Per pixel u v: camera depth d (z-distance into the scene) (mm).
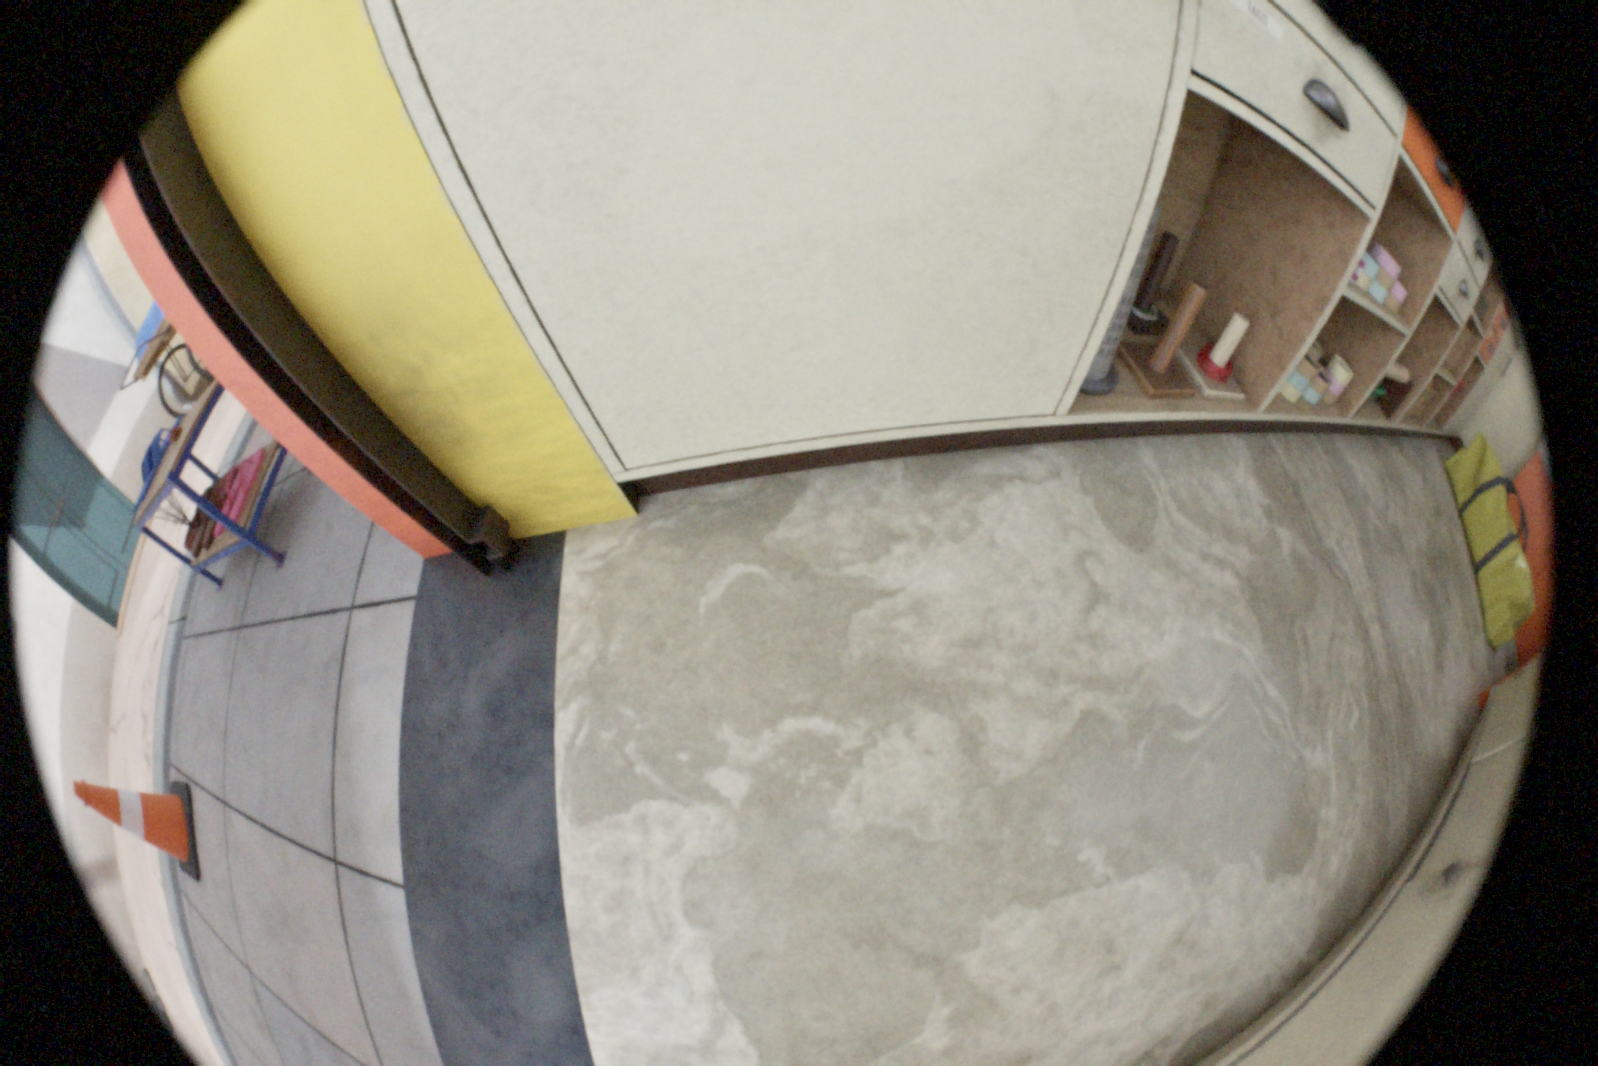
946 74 191
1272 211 308
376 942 376
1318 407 507
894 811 450
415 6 75
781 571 582
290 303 227
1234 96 191
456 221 242
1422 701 288
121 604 930
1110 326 458
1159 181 233
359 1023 288
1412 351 322
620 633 567
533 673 553
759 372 440
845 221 304
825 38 172
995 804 439
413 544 614
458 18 101
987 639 519
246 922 325
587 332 367
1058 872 393
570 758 503
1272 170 260
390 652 585
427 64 122
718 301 362
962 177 267
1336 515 509
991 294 368
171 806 361
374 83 113
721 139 236
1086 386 530
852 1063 318
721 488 644
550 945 400
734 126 228
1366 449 560
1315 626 440
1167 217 498
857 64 190
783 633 548
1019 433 604
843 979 371
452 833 463
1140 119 186
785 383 457
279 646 615
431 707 542
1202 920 315
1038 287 358
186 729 537
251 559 745
